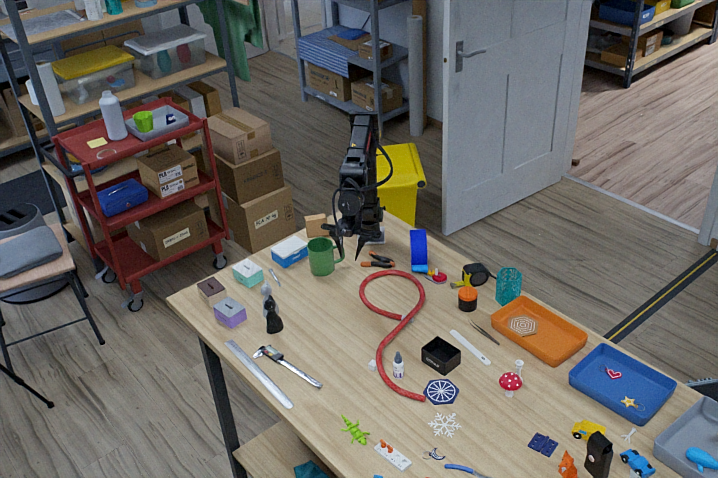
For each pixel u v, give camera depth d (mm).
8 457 2876
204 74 3746
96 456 2853
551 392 1803
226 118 3756
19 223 3550
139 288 3502
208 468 2772
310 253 2202
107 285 3754
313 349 1982
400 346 1970
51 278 3675
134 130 3276
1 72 4525
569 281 3548
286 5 7428
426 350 1917
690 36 5707
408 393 1810
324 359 1947
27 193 4581
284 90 5663
